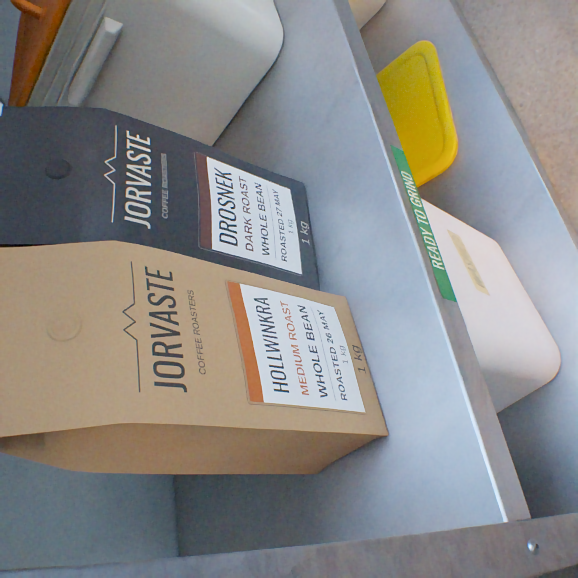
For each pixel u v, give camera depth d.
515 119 0.890
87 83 0.642
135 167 0.469
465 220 0.906
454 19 1.004
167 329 0.375
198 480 0.673
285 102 0.679
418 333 0.455
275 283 0.474
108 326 0.356
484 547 0.336
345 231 0.549
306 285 0.550
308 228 0.586
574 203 0.890
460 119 0.952
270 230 0.543
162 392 0.348
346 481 0.486
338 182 0.572
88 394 0.330
